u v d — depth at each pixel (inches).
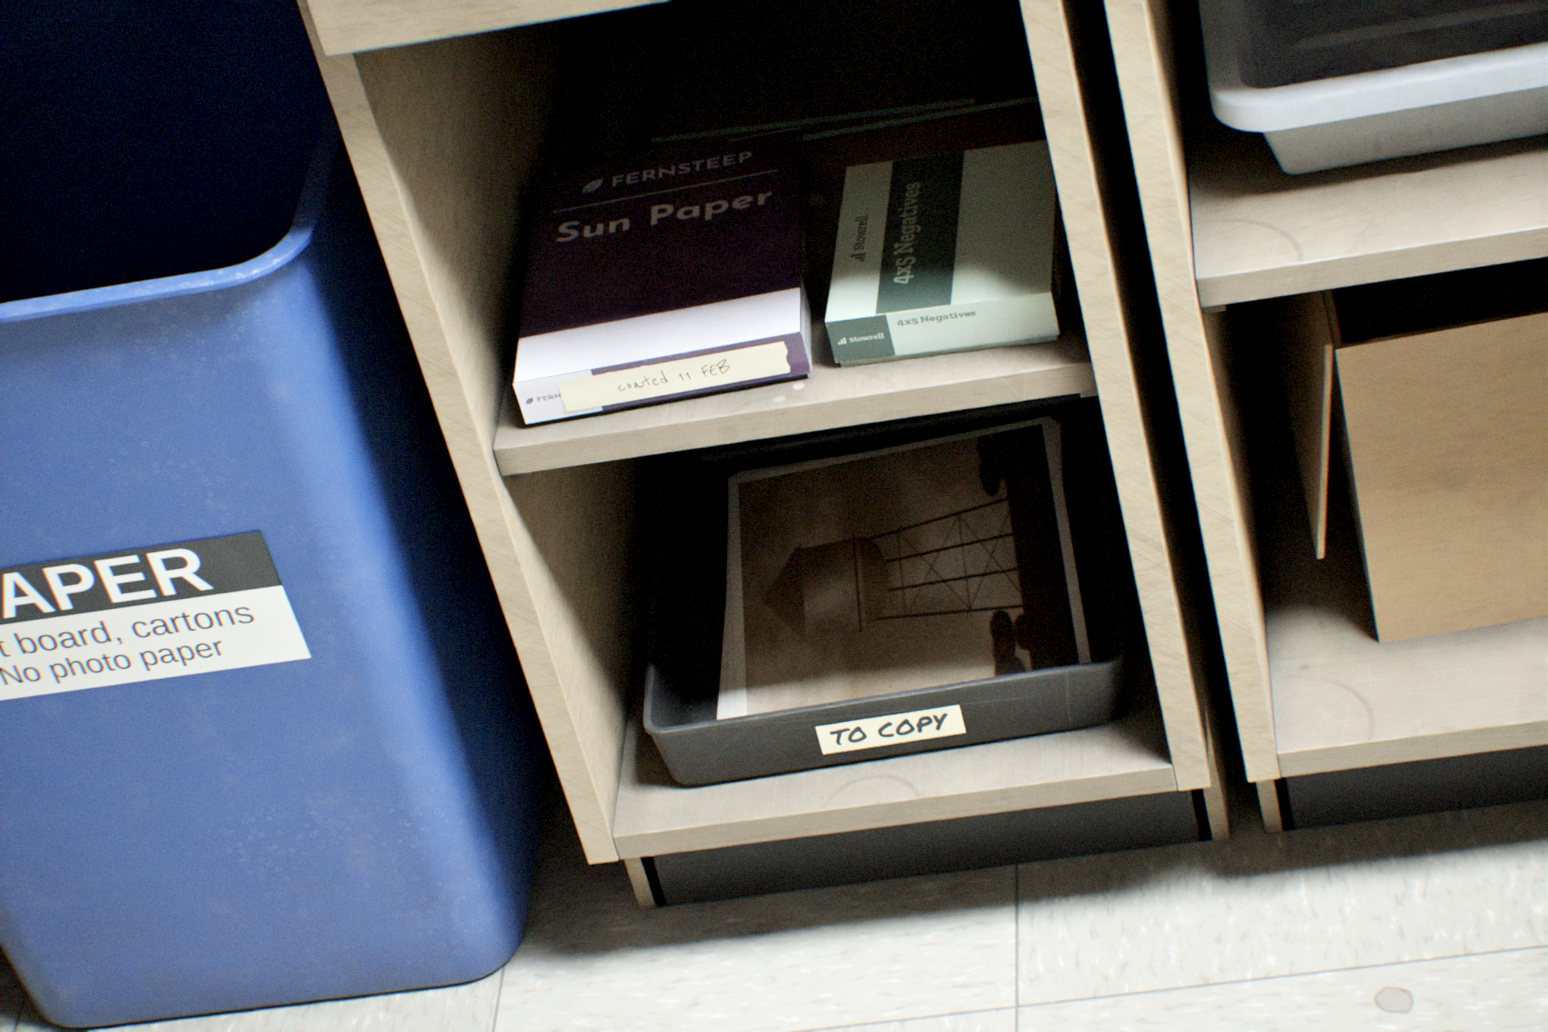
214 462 71.95
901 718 76.64
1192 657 75.77
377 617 74.78
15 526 73.31
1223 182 70.88
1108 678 75.86
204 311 69.49
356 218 74.07
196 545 73.35
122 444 71.76
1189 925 78.16
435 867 79.26
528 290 74.12
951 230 72.38
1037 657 78.63
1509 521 75.06
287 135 82.25
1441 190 68.97
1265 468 82.84
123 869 79.72
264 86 81.54
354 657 75.24
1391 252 67.80
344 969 81.49
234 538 73.18
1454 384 72.96
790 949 80.33
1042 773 76.13
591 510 80.04
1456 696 75.19
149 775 77.77
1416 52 72.85
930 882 81.06
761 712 79.22
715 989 79.84
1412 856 78.33
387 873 79.39
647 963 81.00
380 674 75.63
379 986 81.81
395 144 67.96
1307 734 75.27
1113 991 77.07
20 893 80.38
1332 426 83.55
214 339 69.92
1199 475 70.70
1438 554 75.60
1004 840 80.45
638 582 83.84
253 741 76.95
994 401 70.46
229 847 79.10
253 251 84.13
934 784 76.61
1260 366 86.06
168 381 70.66
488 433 71.89
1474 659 75.99
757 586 82.89
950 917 80.01
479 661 80.75
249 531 73.09
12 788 78.23
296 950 81.16
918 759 77.38
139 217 83.80
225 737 76.92
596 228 75.49
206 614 74.57
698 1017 79.25
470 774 78.93
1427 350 72.45
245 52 81.07
